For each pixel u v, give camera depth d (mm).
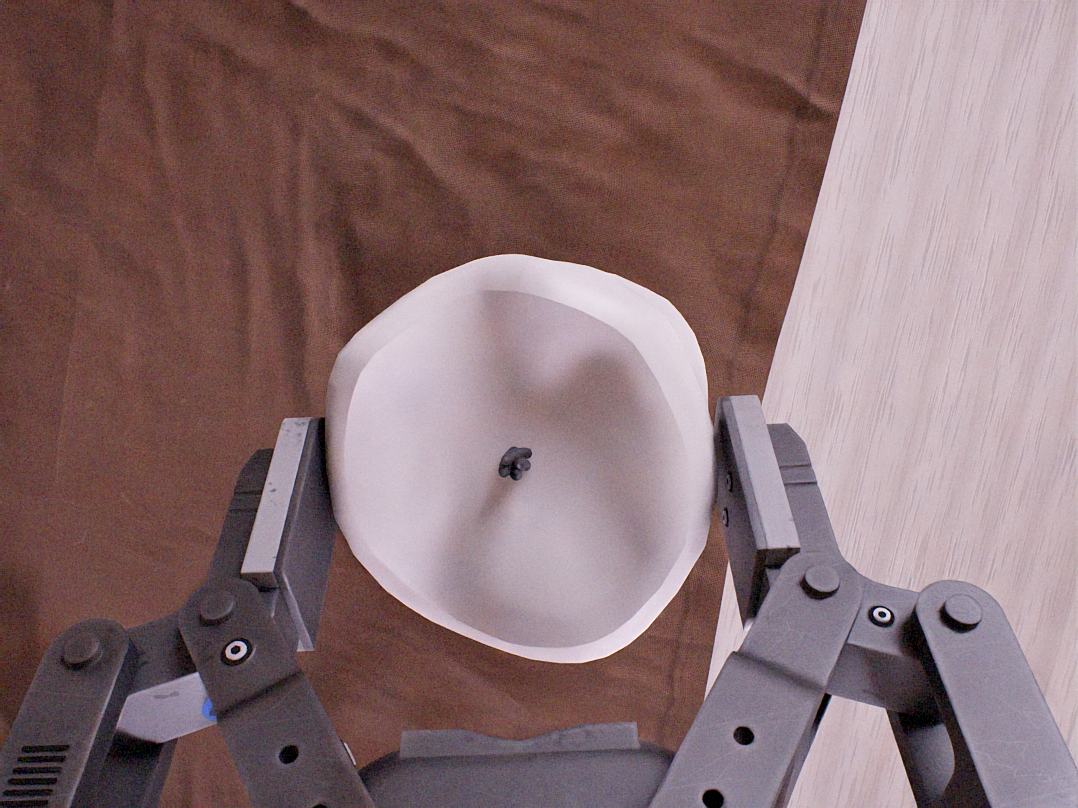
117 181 240
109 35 236
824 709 140
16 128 242
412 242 232
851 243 220
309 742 114
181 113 236
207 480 246
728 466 162
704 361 226
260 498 159
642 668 237
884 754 233
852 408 224
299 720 117
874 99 216
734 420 161
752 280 223
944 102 214
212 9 232
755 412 162
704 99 219
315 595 159
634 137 222
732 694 116
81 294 245
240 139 235
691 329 226
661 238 224
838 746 234
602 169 224
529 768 117
